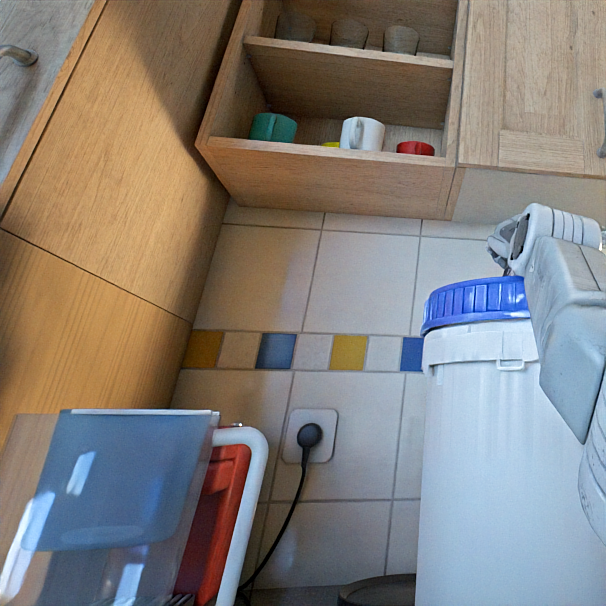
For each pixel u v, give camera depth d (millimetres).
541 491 529
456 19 1230
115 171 715
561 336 295
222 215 1124
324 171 991
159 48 793
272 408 1000
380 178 1019
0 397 552
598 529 240
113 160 707
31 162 560
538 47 1118
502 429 557
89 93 642
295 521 933
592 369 272
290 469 964
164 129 835
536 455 542
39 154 570
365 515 957
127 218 757
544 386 306
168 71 828
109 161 698
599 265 372
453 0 1235
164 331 912
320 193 1085
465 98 1024
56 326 629
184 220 943
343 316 1097
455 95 1045
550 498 527
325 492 960
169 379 953
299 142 1227
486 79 1053
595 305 314
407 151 1121
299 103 1207
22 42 595
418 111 1237
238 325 1051
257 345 1042
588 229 436
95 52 645
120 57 698
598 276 354
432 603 529
